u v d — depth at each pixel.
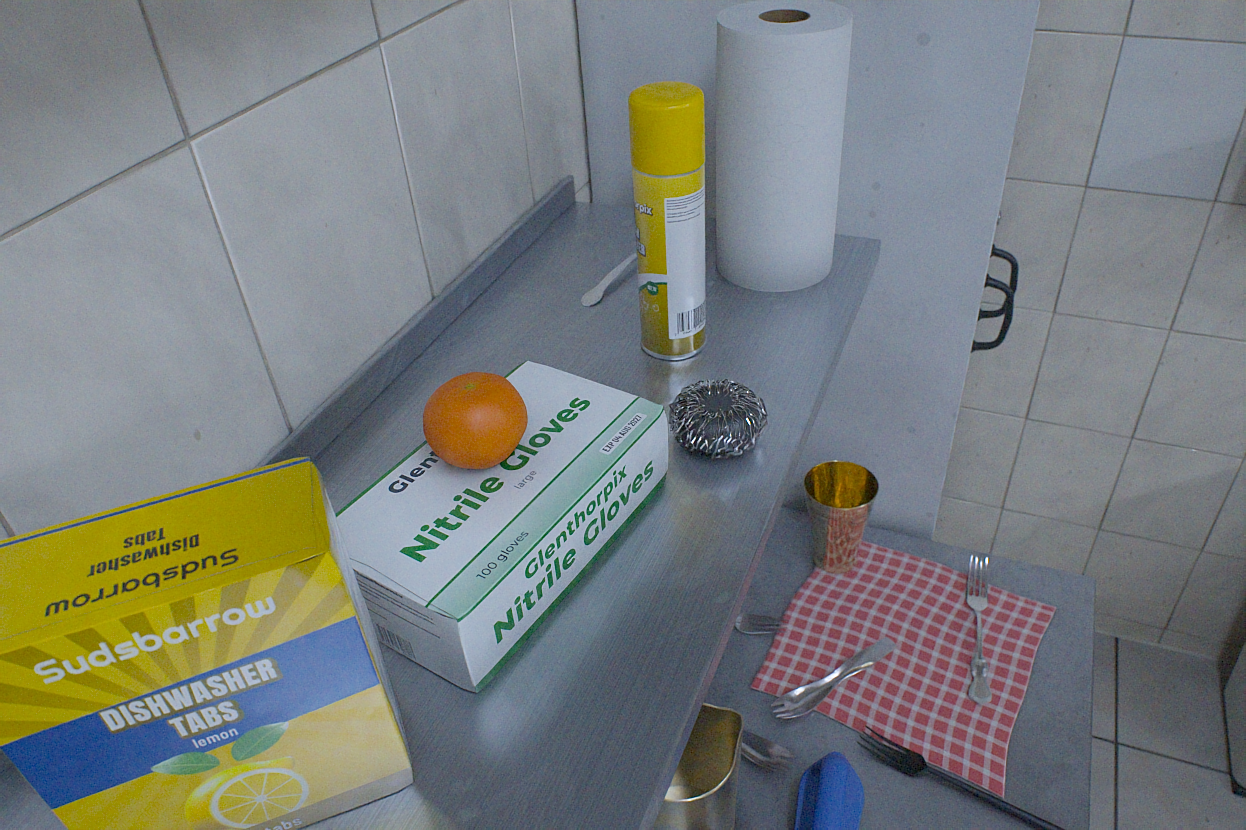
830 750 0.950
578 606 0.567
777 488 0.640
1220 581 1.930
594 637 0.547
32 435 0.487
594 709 0.507
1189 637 2.046
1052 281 1.694
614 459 0.574
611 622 0.555
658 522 0.621
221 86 0.559
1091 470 1.895
